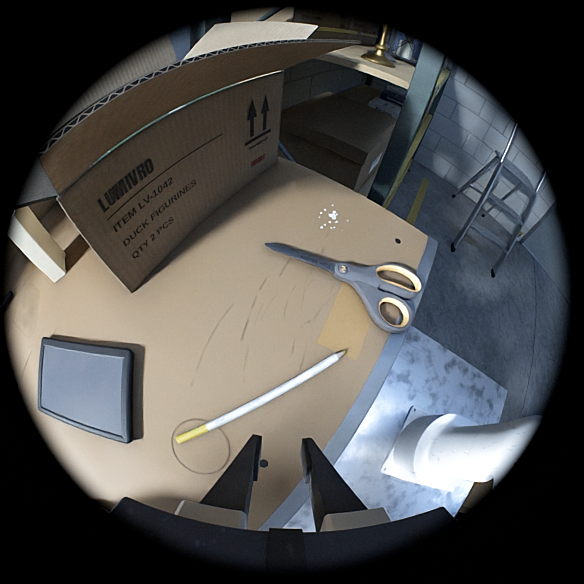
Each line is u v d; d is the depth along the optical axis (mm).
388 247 335
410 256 333
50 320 248
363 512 55
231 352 262
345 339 276
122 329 259
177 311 275
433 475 258
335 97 734
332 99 720
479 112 1146
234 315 279
